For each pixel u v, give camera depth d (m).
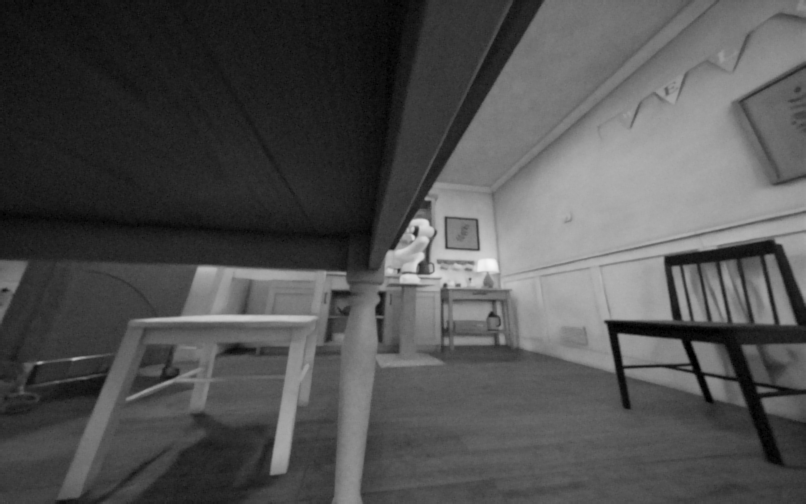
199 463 0.646
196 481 0.580
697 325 0.851
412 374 1.535
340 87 0.189
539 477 0.611
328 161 0.286
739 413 1.016
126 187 0.358
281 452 0.624
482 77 0.179
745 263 1.126
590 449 0.737
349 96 0.197
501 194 3.280
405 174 0.152
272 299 2.158
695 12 1.375
